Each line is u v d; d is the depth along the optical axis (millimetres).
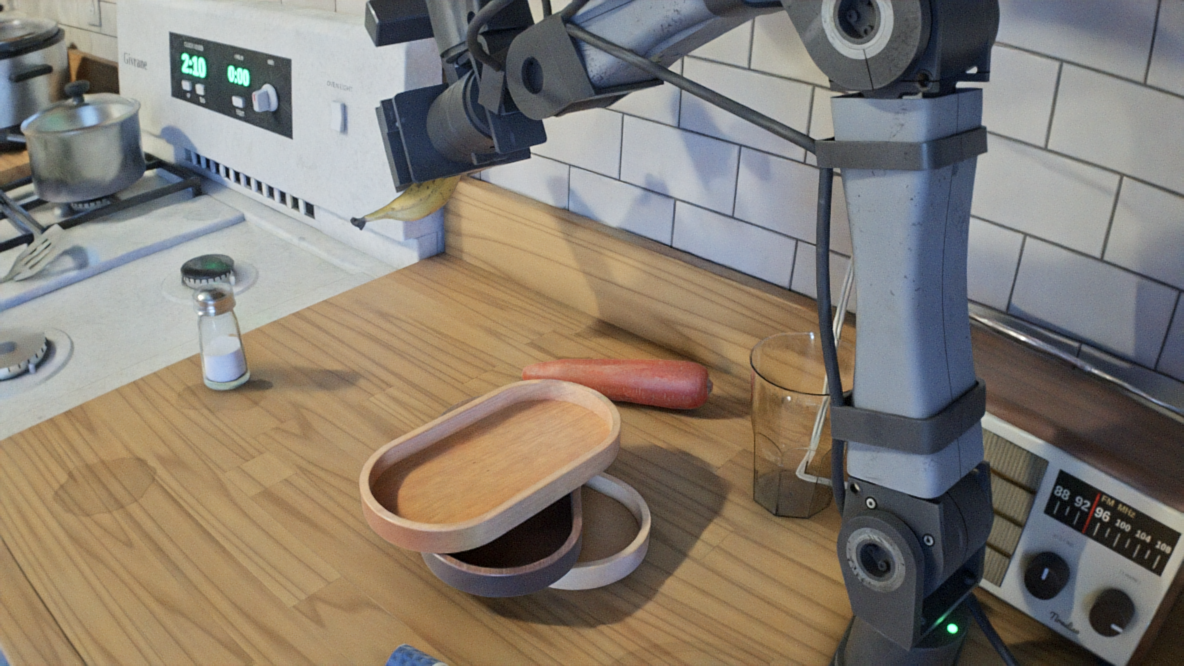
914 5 346
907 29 352
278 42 1040
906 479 433
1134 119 542
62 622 517
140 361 869
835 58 385
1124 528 471
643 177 846
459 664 524
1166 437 492
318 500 650
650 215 856
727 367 824
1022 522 526
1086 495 487
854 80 381
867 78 375
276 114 1081
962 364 438
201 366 800
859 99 395
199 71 1181
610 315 897
